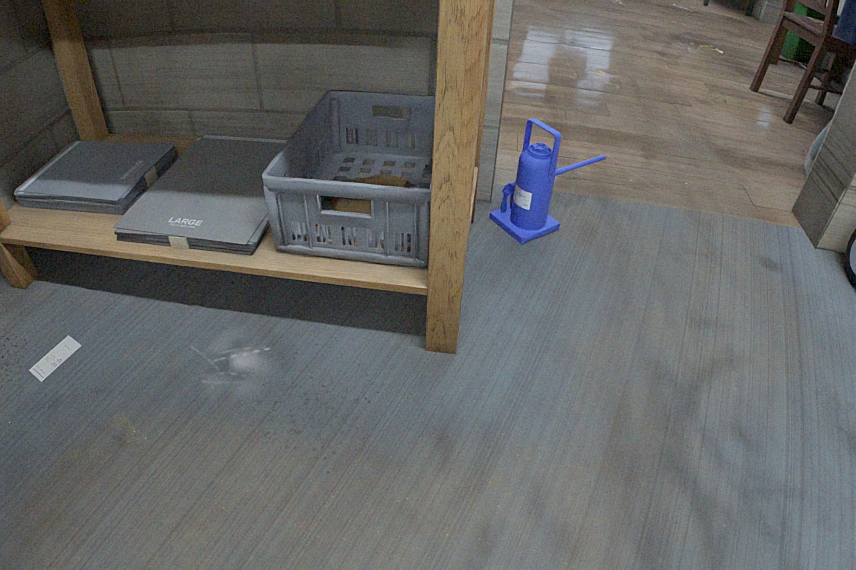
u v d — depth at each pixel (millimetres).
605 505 815
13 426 817
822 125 2195
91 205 1041
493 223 1373
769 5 3873
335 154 1241
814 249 1396
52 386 899
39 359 943
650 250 1330
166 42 1195
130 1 1118
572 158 1668
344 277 940
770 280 1272
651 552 752
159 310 1077
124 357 973
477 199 1443
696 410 962
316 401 940
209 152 1198
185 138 1315
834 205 1308
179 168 1140
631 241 1353
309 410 924
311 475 829
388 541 756
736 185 1636
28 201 1051
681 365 1046
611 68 2396
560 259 1280
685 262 1303
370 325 1087
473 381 996
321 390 959
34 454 784
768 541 755
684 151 1782
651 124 1931
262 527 753
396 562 731
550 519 795
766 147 1898
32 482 743
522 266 1252
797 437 913
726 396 988
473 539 766
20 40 1078
